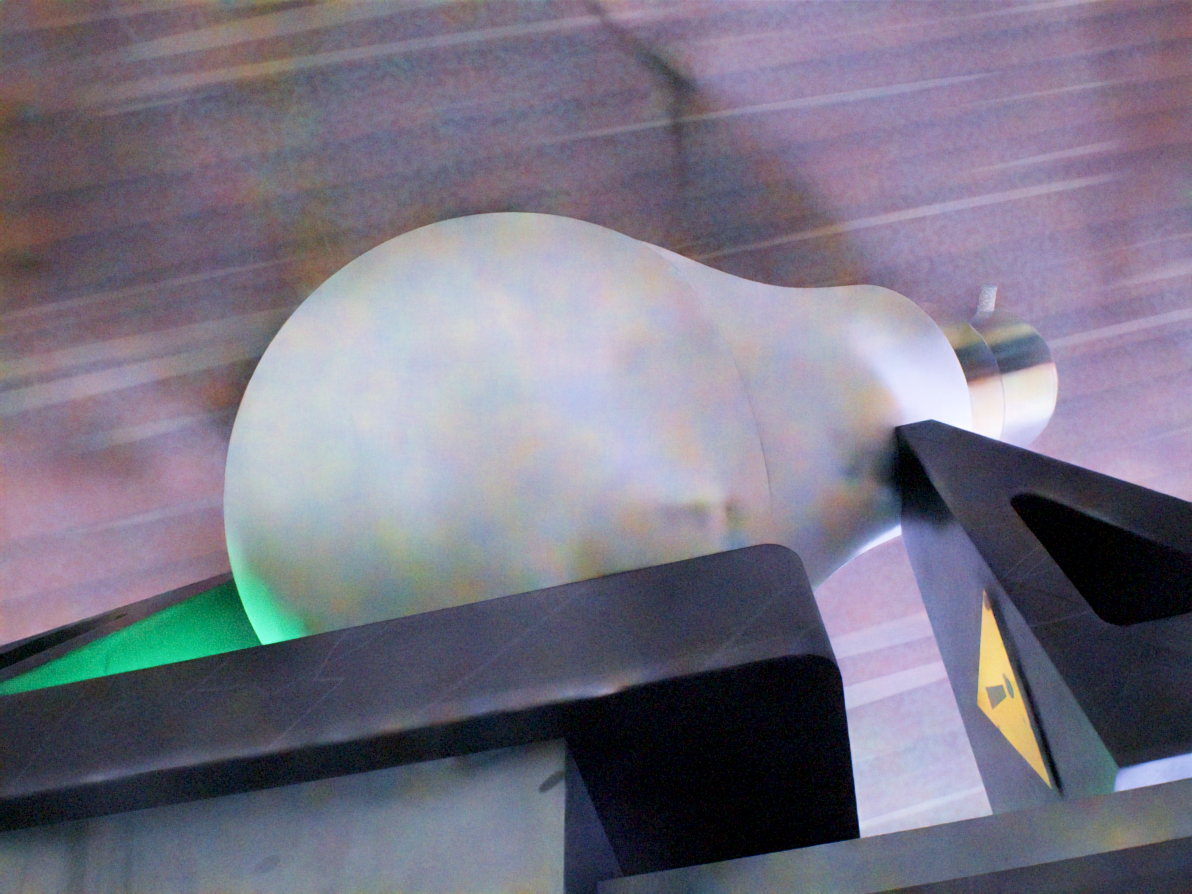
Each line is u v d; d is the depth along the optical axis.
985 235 0.134
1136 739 0.052
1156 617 0.070
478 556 0.062
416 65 0.124
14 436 0.113
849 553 0.093
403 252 0.074
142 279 0.117
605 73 0.128
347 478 0.064
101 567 0.113
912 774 0.125
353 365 0.066
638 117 0.128
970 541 0.072
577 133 0.127
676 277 0.077
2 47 0.117
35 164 0.117
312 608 0.066
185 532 0.115
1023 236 0.135
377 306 0.069
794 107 0.131
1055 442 0.132
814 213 0.130
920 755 0.126
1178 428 0.136
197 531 0.115
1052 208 0.136
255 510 0.069
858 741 0.125
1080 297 0.135
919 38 0.135
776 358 0.079
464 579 0.062
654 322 0.070
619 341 0.067
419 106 0.124
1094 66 0.139
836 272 0.130
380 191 0.122
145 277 0.117
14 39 0.117
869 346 0.092
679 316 0.072
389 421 0.063
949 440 0.085
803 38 0.133
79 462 0.114
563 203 0.126
